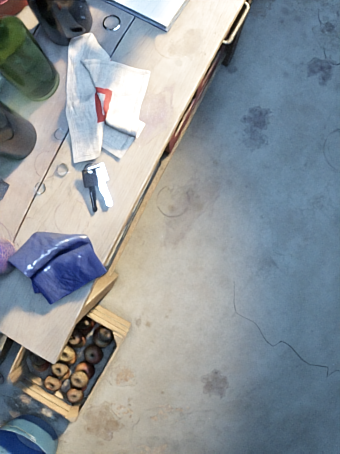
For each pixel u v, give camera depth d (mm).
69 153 708
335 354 1530
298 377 1517
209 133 1594
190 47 731
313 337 1535
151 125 717
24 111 712
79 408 1353
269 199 1579
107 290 1349
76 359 1452
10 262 635
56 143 709
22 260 634
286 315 1540
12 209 695
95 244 695
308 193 1586
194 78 727
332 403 1509
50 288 668
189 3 741
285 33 1644
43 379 1473
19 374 1364
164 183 1571
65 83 719
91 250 665
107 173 707
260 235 1565
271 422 1495
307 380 1517
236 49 1629
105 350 1496
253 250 1559
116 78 701
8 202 696
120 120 698
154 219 1557
